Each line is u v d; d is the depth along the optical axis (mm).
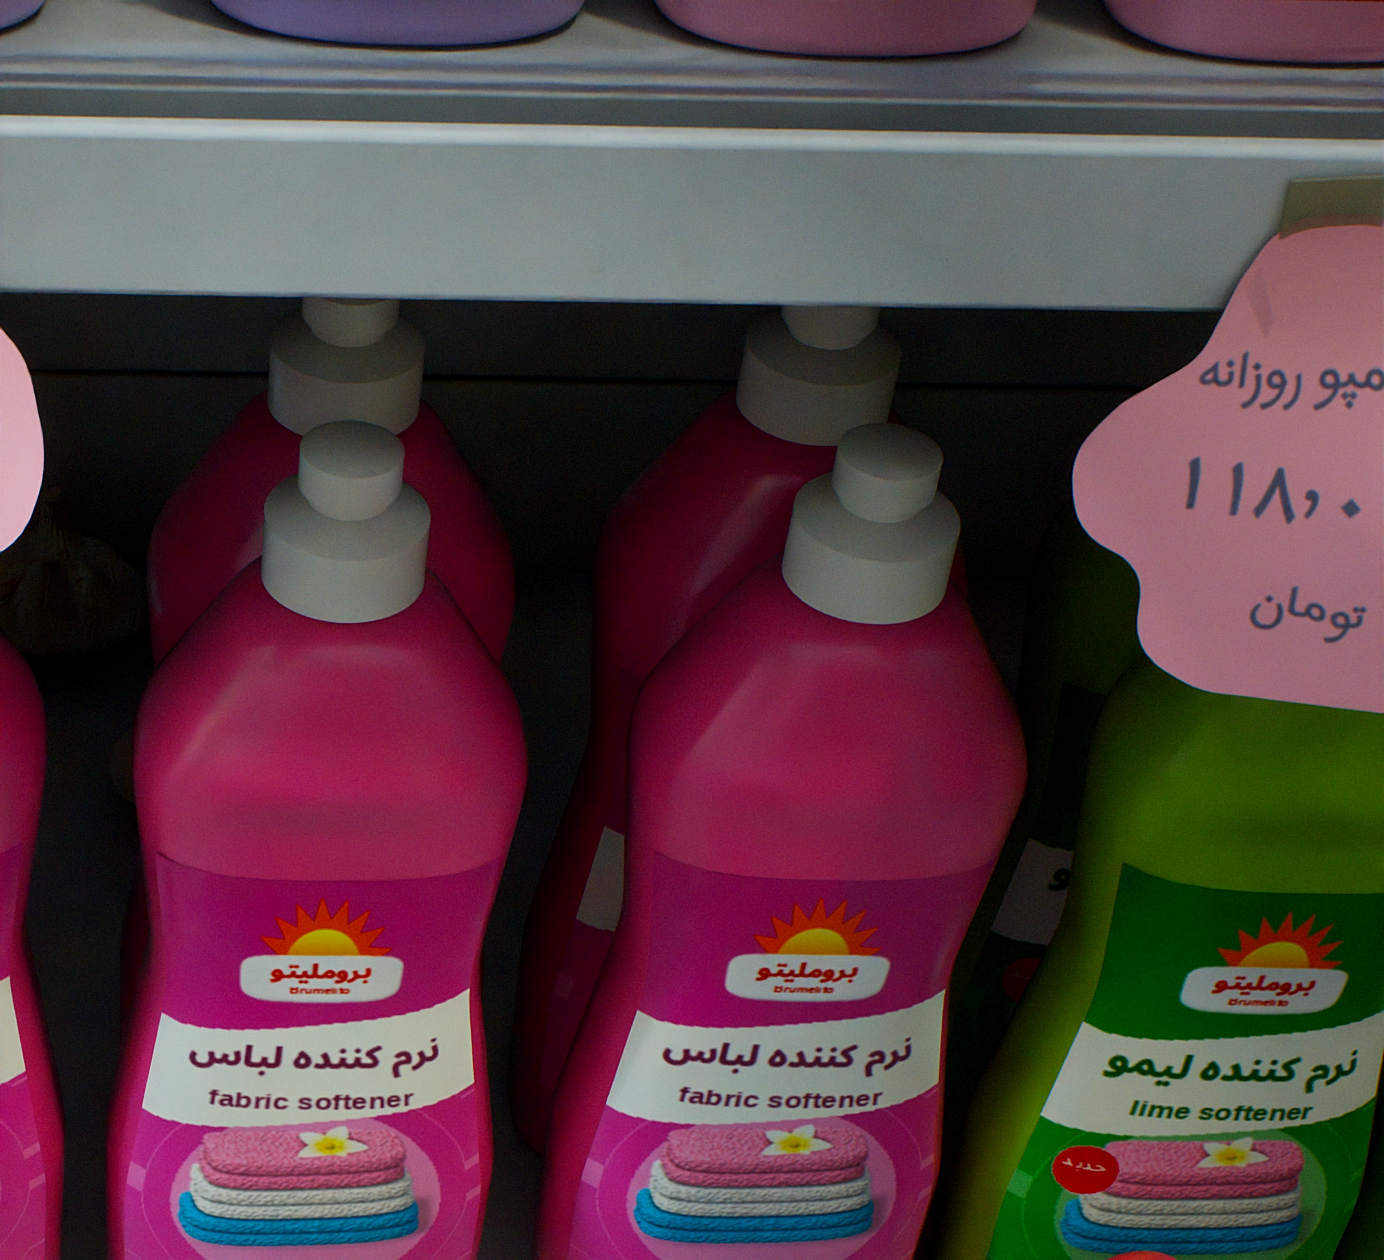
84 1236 872
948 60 586
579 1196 805
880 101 574
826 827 712
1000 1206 806
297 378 725
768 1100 772
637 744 725
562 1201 814
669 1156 785
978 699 700
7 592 1030
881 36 579
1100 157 565
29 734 712
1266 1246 802
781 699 694
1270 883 722
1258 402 586
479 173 565
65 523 1038
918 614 687
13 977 760
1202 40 584
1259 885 723
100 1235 872
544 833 1003
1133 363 1055
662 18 595
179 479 1082
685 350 1050
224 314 1038
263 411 746
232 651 692
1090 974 760
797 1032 759
